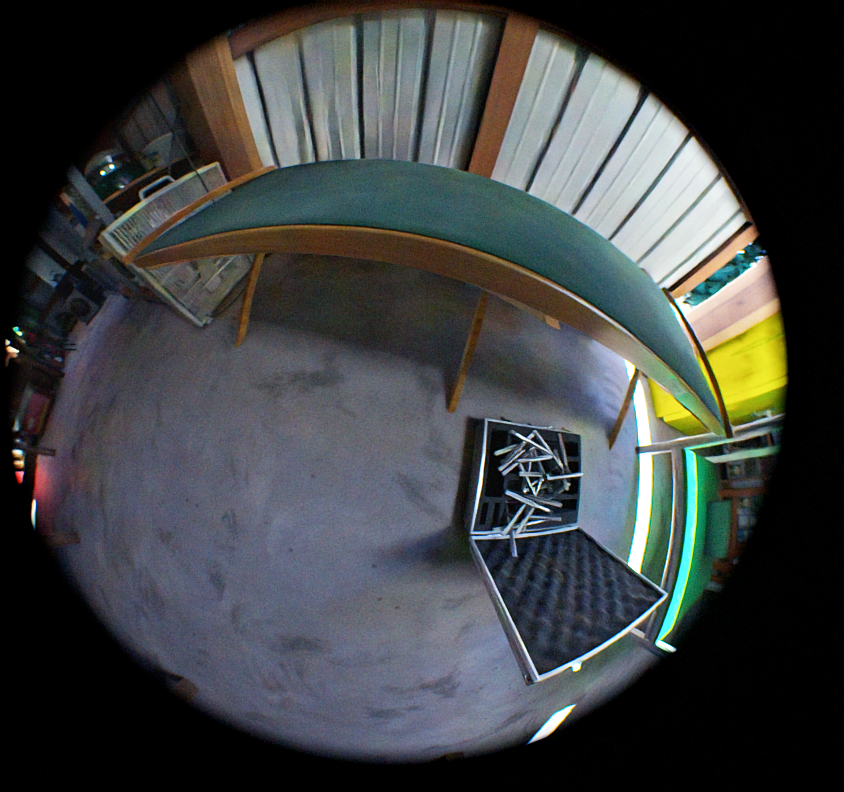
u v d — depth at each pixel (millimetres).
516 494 347
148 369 472
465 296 684
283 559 309
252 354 532
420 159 427
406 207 148
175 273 378
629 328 109
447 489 416
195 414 432
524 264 118
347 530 363
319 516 371
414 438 465
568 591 137
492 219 167
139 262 169
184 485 337
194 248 150
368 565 328
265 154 400
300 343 556
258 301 629
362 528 368
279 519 354
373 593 293
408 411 492
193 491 337
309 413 473
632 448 455
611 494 385
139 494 272
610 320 110
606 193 255
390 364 543
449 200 198
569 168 263
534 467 430
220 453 399
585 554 209
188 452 381
